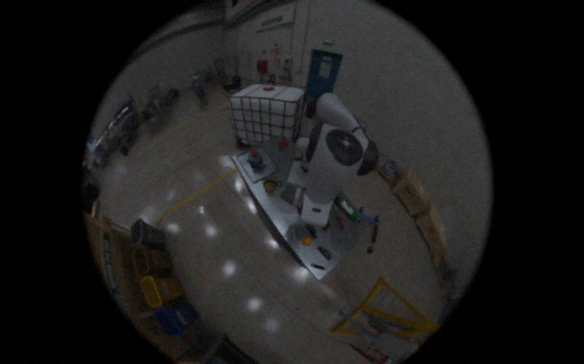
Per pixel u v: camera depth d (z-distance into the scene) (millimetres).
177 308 623
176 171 2031
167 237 1370
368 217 1729
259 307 1126
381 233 1758
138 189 1655
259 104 1447
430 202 1607
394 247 1617
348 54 1567
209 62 5609
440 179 1324
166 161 2151
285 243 1459
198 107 3670
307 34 1690
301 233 887
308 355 652
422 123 1275
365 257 1550
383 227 1816
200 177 2013
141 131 3135
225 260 1407
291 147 1324
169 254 1241
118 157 2143
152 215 1475
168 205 1648
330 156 166
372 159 225
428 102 881
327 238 867
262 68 3970
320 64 2439
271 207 969
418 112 1228
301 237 872
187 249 1368
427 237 1533
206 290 1121
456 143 657
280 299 1218
